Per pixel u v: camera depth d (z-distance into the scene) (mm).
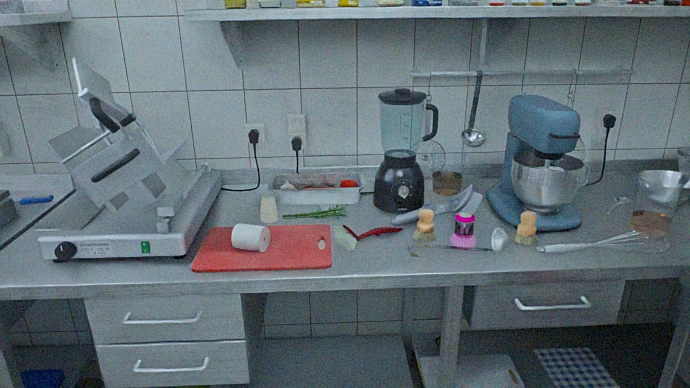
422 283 1226
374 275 1212
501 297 1266
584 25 1690
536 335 2079
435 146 1828
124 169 1172
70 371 1899
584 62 1737
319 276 1210
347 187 1607
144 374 1306
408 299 1999
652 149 1872
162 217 1346
